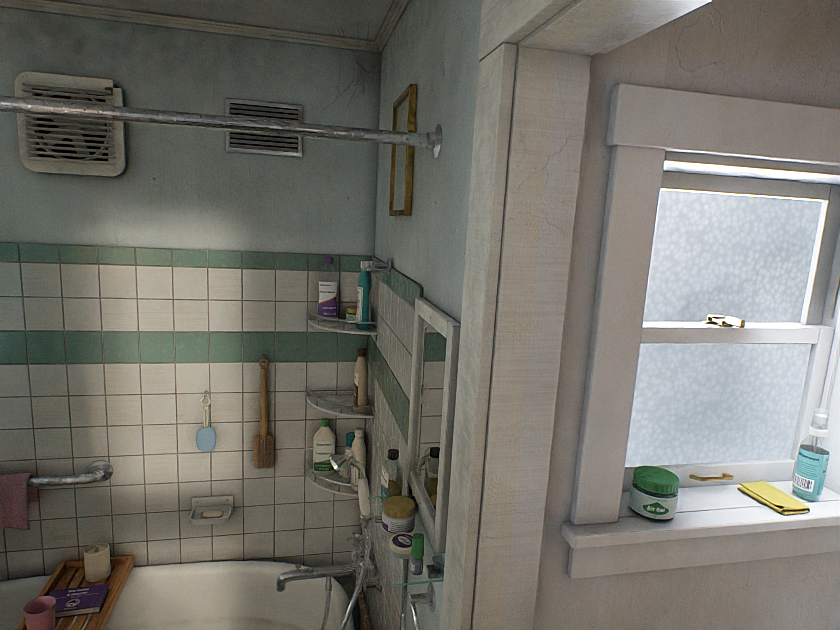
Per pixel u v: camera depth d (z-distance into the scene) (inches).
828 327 40.42
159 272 70.11
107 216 67.94
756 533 37.40
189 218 70.03
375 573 68.82
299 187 72.23
